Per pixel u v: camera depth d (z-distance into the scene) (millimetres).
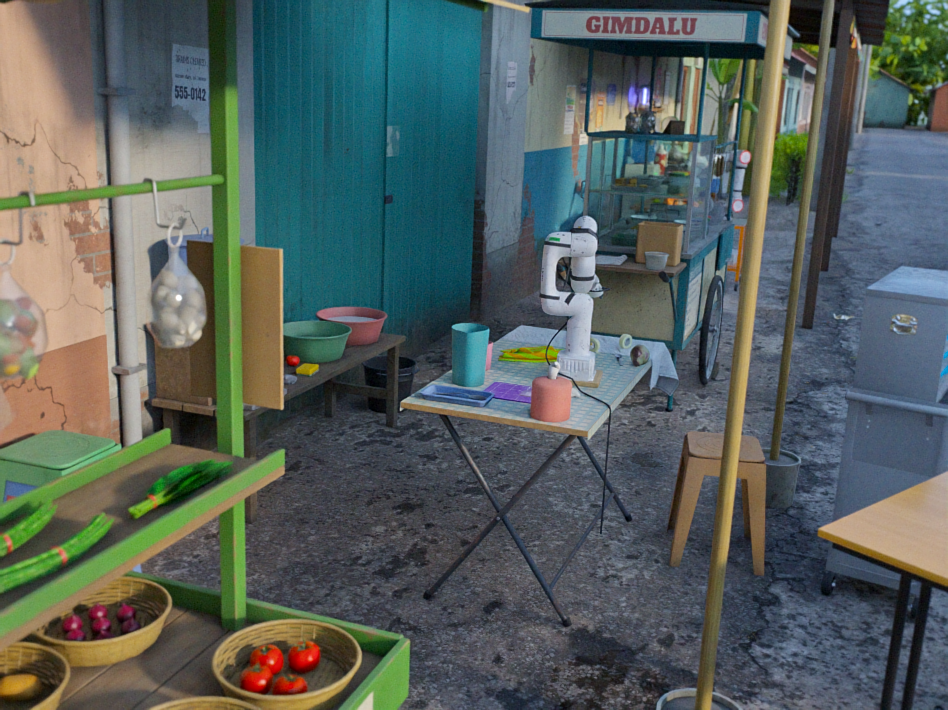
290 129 4904
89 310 3638
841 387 6235
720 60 18372
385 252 6012
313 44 5005
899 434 3391
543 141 8471
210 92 1769
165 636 1988
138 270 3861
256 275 1860
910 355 3333
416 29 6083
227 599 2005
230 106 1774
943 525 2382
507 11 7273
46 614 1342
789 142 16749
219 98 1766
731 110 17459
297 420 5156
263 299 1866
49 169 3375
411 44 6023
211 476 1770
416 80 6164
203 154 4149
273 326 1871
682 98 14756
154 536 1540
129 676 1851
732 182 6821
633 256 5461
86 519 1618
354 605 3396
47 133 3347
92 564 1415
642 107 11481
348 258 5610
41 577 1427
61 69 3369
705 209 5897
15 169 3240
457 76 6760
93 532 1517
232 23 1749
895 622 2574
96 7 3483
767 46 2140
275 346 1879
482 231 7393
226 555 1982
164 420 4015
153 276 3949
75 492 1719
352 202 5571
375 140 5748
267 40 4615
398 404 5374
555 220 9091
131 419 3834
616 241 5542
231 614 2010
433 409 3153
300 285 5152
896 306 3327
